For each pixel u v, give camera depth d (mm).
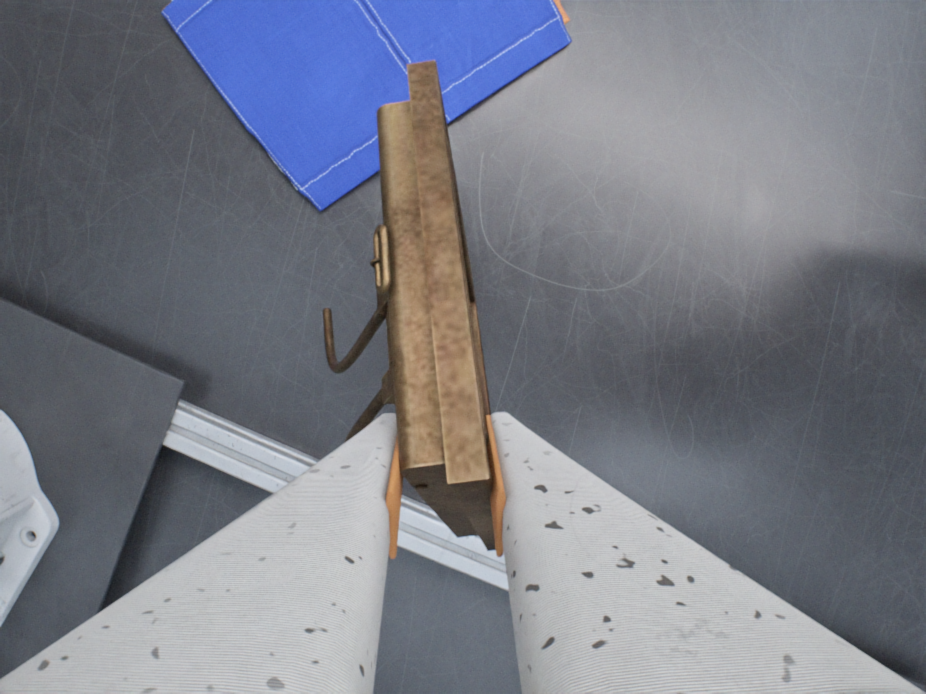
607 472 503
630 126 485
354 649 63
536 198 487
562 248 490
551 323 494
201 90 474
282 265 485
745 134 487
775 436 504
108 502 458
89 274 482
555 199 487
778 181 490
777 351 500
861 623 518
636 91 483
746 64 483
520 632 72
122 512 459
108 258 481
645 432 501
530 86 481
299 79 468
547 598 69
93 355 450
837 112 488
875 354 502
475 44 469
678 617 63
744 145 488
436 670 511
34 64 469
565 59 480
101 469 456
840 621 517
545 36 470
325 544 77
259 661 58
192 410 479
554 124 483
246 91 467
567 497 89
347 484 93
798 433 505
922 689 486
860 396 504
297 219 483
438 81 127
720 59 483
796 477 507
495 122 482
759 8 480
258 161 479
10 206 476
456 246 110
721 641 59
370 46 467
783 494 508
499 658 511
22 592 461
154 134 476
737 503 507
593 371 497
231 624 62
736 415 502
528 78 480
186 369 489
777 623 62
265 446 469
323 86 468
